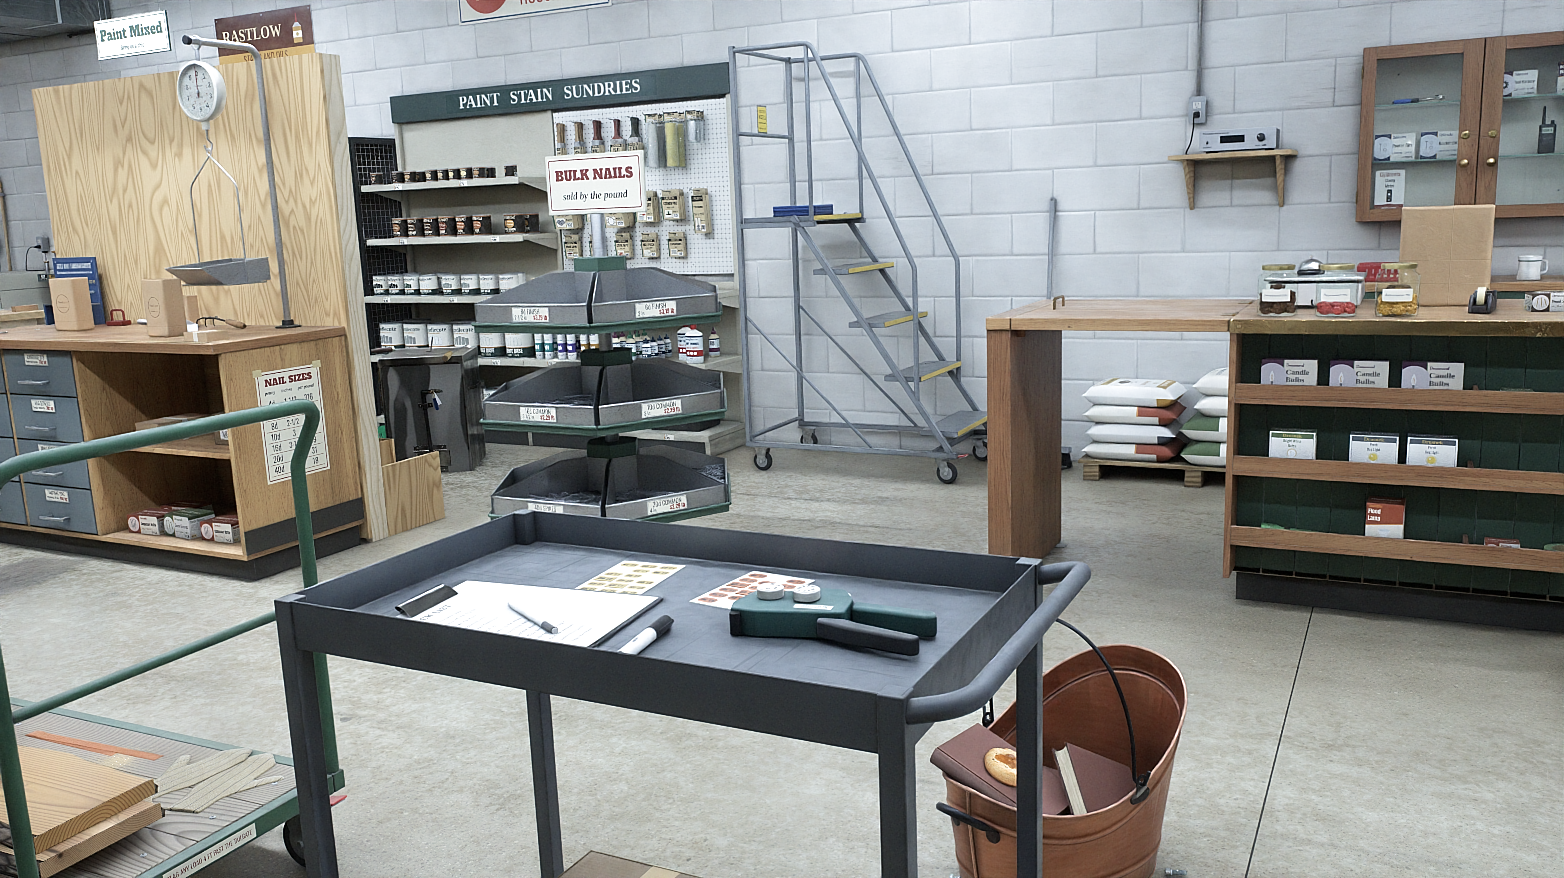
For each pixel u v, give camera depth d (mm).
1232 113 5452
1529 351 3422
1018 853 1607
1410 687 3200
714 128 6598
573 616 1536
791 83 6309
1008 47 5843
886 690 1149
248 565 4590
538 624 1504
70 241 5582
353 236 4894
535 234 7002
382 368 6295
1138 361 5835
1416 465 3482
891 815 1158
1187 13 5457
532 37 7068
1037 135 5857
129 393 4982
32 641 4000
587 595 1617
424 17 7395
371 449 5037
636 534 1824
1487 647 3452
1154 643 3584
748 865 2464
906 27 6051
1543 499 3472
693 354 6464
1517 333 3292
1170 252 5681
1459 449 3546
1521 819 2521
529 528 1899
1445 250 3711
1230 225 5538
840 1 6183
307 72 4737
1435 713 3038
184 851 2222
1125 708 2152
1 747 1897
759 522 5139
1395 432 3614
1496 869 2342
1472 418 3516
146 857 2204
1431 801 2609
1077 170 5801
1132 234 5741
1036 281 5989
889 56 6118
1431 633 3575
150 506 5091
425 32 7413
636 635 1473
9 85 9312
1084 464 5649
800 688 1182
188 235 5215
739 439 6785
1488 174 4843
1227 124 5466
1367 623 3677
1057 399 4526
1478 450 3524
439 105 7387
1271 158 5413
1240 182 5485
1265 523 3762
